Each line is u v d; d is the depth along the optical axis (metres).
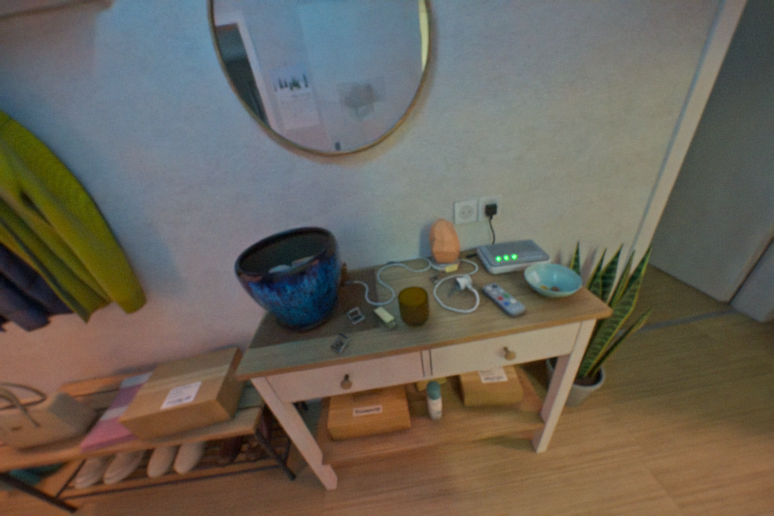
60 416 0.817
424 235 0.907
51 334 0.974
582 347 0.688
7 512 1.061
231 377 0.889
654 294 1.619
